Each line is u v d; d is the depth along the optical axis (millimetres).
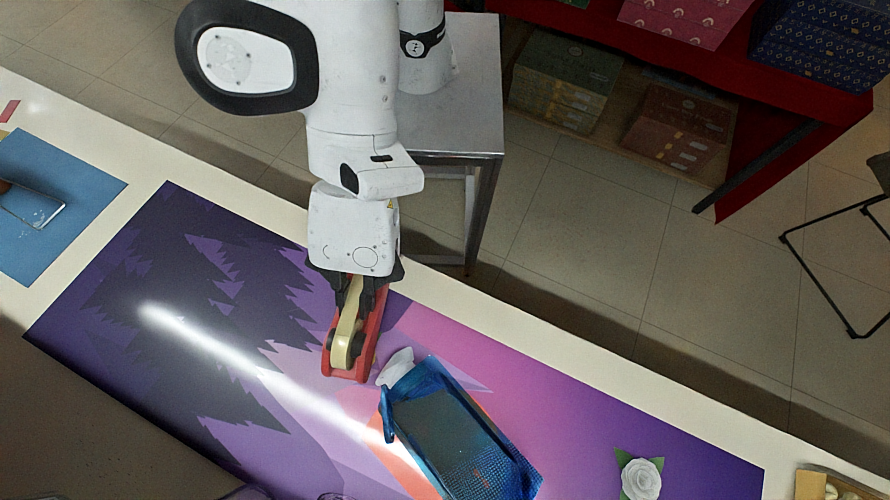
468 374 528
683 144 1451
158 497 460
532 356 542
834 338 1442
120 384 511
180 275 578
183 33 267
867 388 1367
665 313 1470
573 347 549
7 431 485
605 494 471
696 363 1393
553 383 525
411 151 760
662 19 1041
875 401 1348
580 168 1749
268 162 1724
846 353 1419
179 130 1790
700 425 508
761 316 1473
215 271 582
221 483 468
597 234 1608
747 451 496
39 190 635
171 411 499
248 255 594
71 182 643
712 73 1086
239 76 278
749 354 1410
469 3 1953
